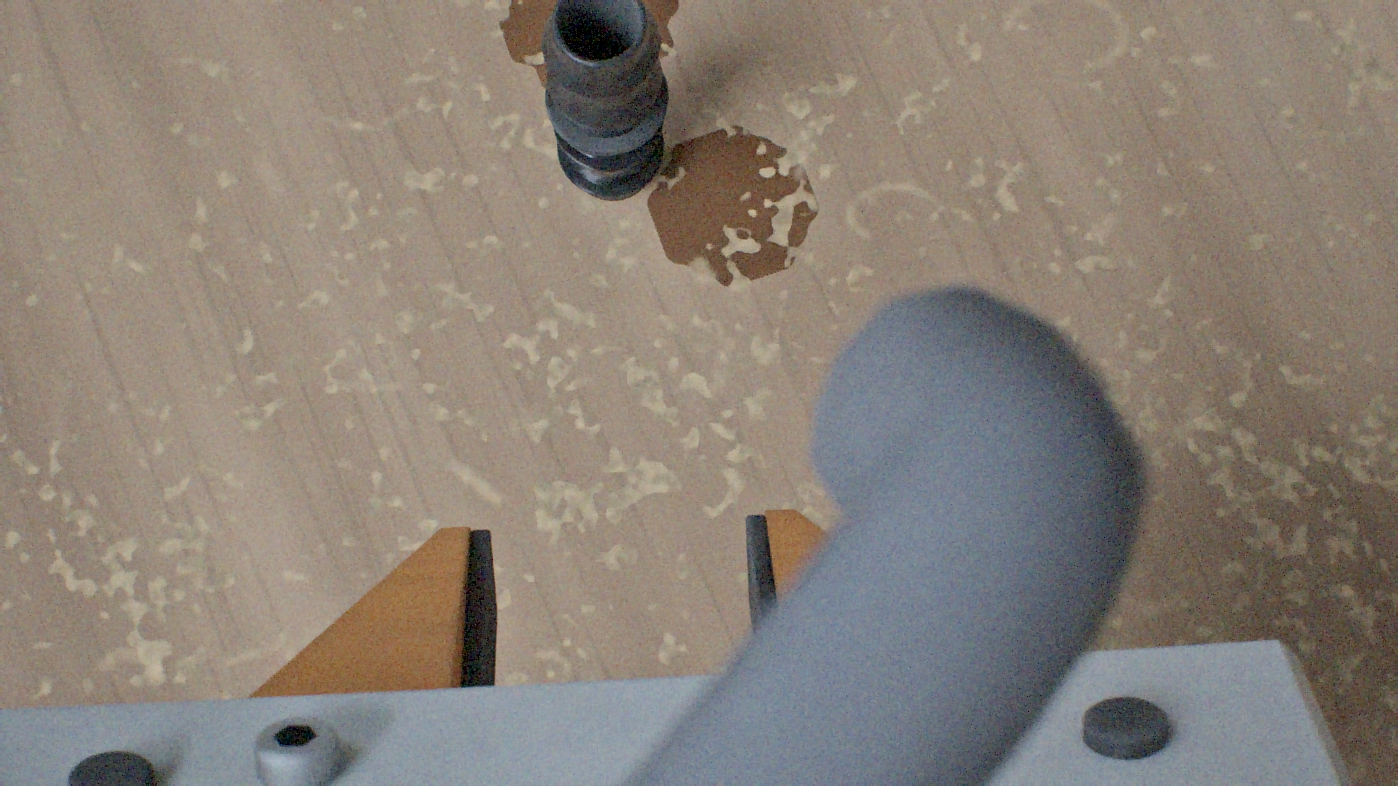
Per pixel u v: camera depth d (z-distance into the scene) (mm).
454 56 436
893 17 438
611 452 422
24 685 414
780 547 277
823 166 432
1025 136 433
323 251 429
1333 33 438
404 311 427
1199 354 425
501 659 415
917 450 51
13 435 422
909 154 433
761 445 422
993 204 431
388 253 429
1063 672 50
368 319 427
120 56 436
